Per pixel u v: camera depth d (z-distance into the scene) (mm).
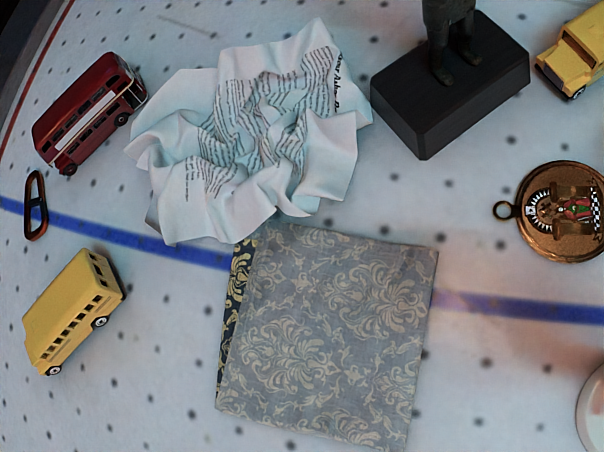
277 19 390
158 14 401
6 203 329
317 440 273
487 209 329
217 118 336
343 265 309
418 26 384
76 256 271
